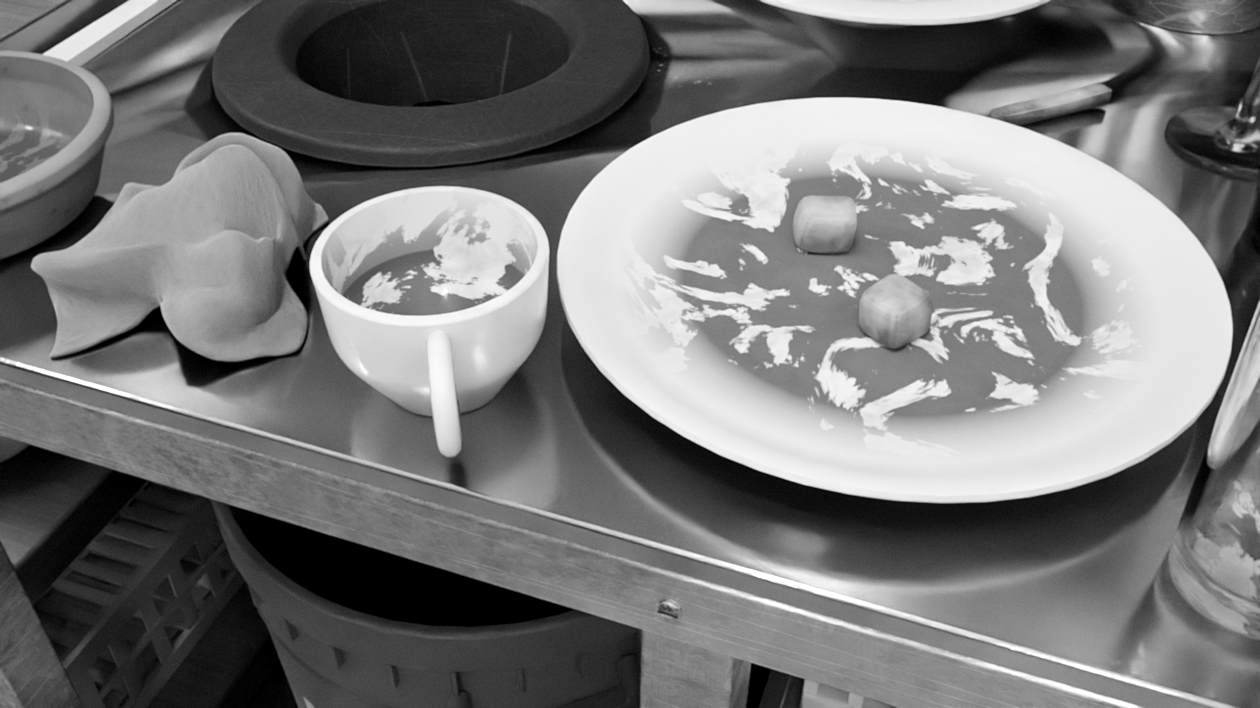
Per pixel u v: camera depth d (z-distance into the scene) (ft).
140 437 1.580
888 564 1.329
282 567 3.203
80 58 2.201
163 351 1.599
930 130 1.923
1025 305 1.627
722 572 1.335
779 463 1.336
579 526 1.374
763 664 1.412
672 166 1.846
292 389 1.543
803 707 2.084
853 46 2.280
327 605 2.397
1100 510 1.391
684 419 1.389
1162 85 2.167
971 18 2.082
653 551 1.354
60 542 2.949
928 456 1.388
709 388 1.479
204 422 1.507
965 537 1.359
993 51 2.266
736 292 1.647
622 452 1.459
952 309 1.620
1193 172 1.945
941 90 2.151
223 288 1.553
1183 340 1.529
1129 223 1.729
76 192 1.777
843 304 1.627
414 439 1.475
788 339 1.571
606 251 1.680
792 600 1.322
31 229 1.735
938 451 1.397
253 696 4.525
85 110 1.910
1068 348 1.556
